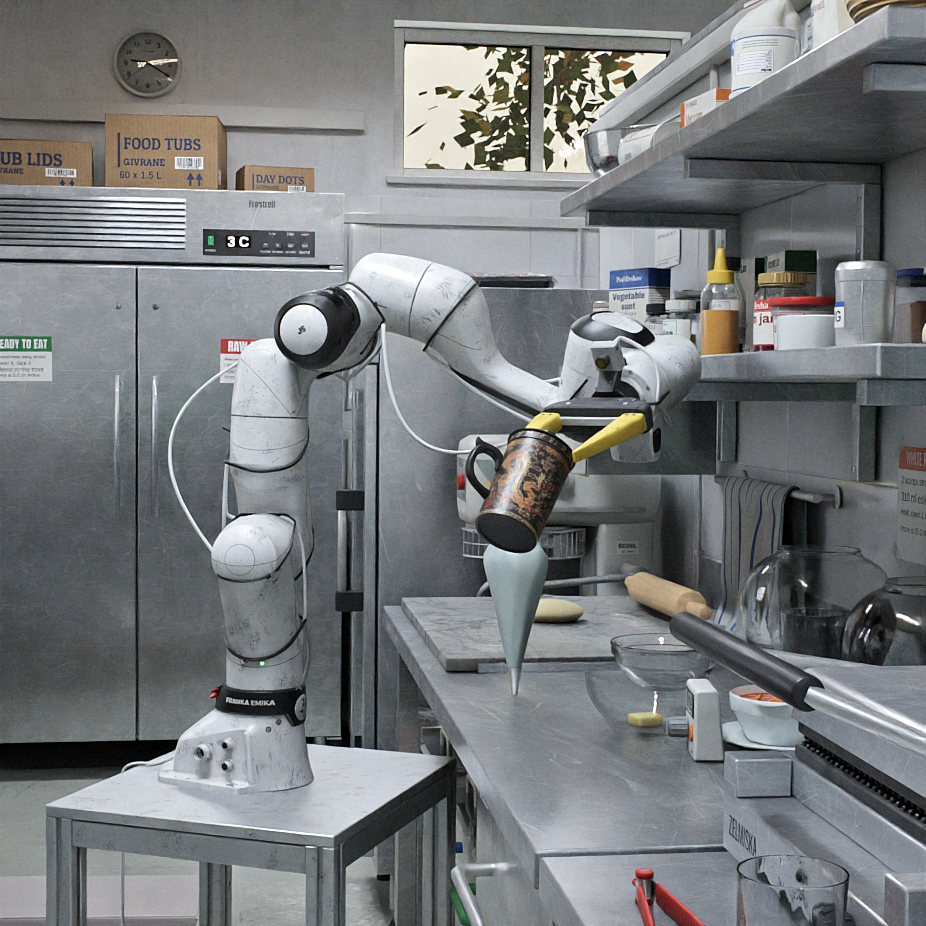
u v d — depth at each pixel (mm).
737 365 2075
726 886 1438
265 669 2237
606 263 4365
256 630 2227
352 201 6237
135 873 4397
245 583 2167
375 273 2180
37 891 3616
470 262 6313
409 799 2267
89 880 3652
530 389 2194
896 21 1598
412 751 3259
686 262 3569
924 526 2301
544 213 6345
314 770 2356
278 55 6175
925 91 1716
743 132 2177
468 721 2145
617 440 1899
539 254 6350
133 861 4508
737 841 1461
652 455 2051
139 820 2102
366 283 2182
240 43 6153
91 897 3605
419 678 2580
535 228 6343
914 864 1206
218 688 2302
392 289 2168
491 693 2344
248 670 2239
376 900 4183
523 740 2031
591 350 2007
